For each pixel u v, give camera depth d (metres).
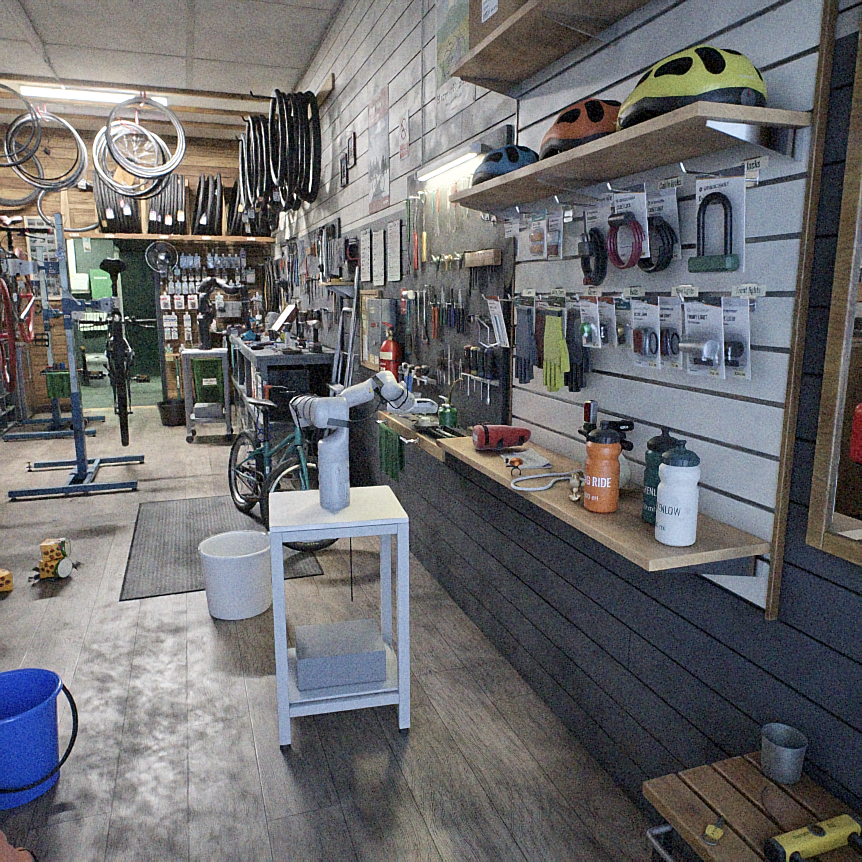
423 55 2.974
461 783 1.906
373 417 4.185
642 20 1.566
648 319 1.455
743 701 1.427
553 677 2.208
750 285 1.312
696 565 1.276
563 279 1.961
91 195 7.700
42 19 4.545
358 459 4.635
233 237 7.757
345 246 4.435
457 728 2.148
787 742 1.284
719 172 1.274
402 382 2.688
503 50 1.843
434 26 2.831
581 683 2.044
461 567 2.928
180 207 7.383
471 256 2.494
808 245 1.192
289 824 1.760
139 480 5.038
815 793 1.215
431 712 2.231
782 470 1.267
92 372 4.647
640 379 1.673
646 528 1.387
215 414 6.367
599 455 1.459
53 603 3.027
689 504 1.266
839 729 1.213
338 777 1.931
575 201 1.876
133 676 2.445
